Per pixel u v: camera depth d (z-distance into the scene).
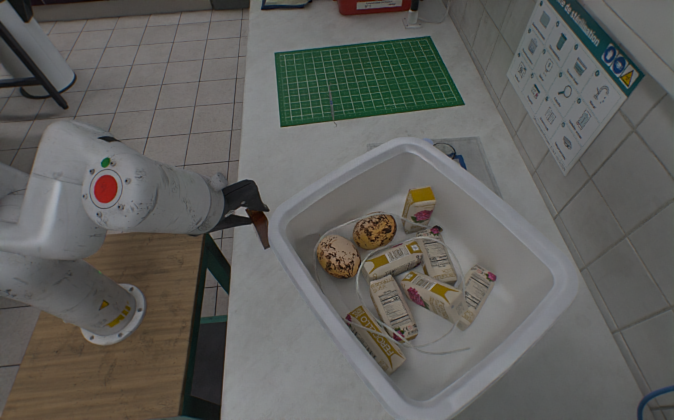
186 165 1.987
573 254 0.647
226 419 0.519
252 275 0.642
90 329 0.667
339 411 0.521
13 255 0.481
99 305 0.634
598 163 0.568
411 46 1.010
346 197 0.625
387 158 0.611
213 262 0.931
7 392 1.373
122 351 0.700
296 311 0.604
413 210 0.604
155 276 0.786
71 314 0.603
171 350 0.699
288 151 0.805
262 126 0.851
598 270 0.590
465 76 0.936
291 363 0.559
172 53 2.574
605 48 0.531
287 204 0.547
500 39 0.824
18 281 0.485
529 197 0.721
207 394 1.126
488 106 0.871
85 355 0.698
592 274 0.605
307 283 0.477
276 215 0.537
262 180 0.761
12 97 2.344
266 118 0.866
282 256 0.500
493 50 0.861
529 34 0.710
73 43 2.674
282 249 0.506
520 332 0.440
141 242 0.834
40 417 0.641
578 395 0.526
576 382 0.535
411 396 0.525
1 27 1.835
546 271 0.507
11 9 1.971
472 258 0.637
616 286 0.556
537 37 0.686
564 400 0.522
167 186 0.346
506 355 0.421
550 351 0.560
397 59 0.979
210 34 2.698
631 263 0.524
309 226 0.607
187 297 0.758
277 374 0.551
